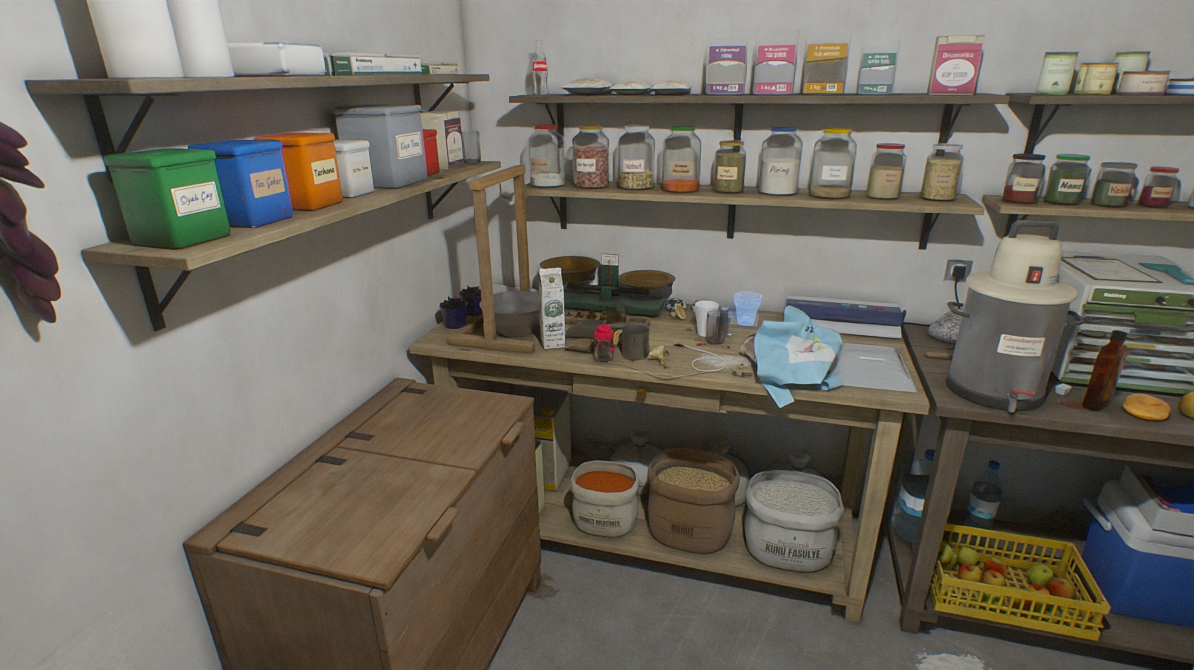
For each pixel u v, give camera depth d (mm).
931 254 2178
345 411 1890
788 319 1901
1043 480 2359
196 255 1082
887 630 2077
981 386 1697
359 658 1361
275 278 1574
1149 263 1867
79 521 1171
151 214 1100
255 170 1252
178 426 1351
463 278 2527
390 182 1680
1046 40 1874
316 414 1768
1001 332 1627
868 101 1850
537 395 2635
